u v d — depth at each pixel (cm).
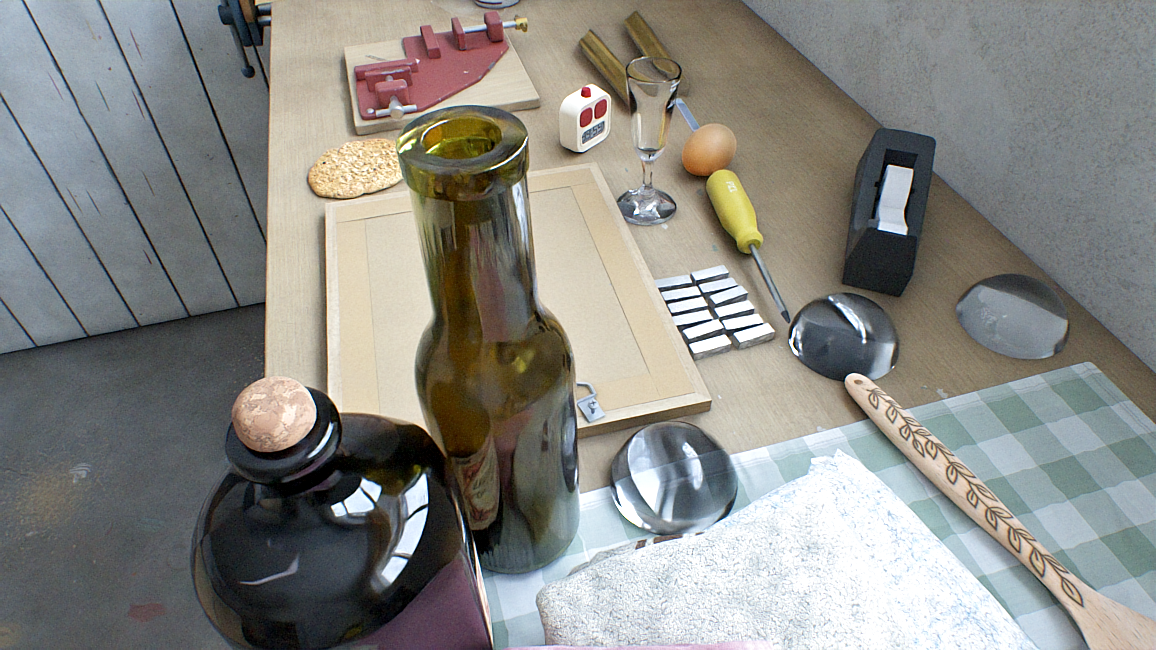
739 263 61.6
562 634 35.6
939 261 61.5
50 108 144.6
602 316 55.6
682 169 71.5
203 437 161.5
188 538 144.3
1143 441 48.4
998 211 64.5
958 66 65.4
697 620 33.1
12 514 148.3
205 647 129.3
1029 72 58.2
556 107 80.2
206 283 182.2
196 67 147.9
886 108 76.3
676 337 53.9
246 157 163.1
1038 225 60.6
